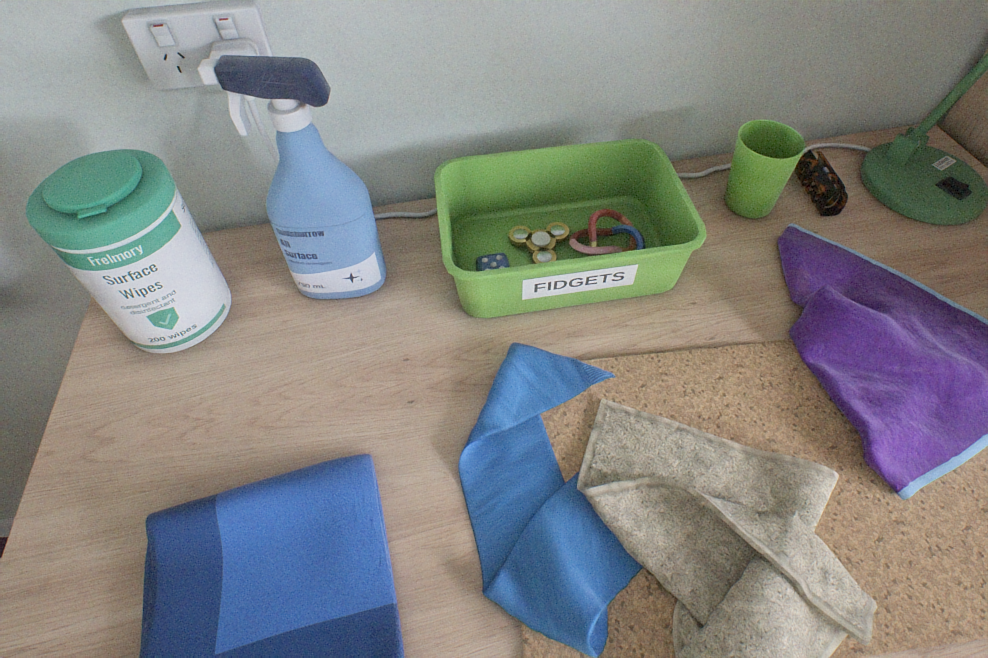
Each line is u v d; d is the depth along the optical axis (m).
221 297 0.630
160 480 0.523
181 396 0.580
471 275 0.574
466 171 0.706
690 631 0.434
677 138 0.835
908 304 0.652
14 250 0.708
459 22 0.642
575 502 0.506
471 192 0.727
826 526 0.499
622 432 0.549
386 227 0.742
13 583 0.467
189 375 0.596
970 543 0.491
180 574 0.460
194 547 0.470
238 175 0.709
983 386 0.580
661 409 0.571
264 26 0.588
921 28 0.801
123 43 0.576
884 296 0.660
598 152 0.723
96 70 0.588
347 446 0.546
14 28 0.545
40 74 0.578
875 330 0.594
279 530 0.481
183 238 0.558
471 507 0.508
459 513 0.507
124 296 0.542
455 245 0.713
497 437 0.549
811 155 0.781
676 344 0.627
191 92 0.626
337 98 0.670
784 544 0.459
